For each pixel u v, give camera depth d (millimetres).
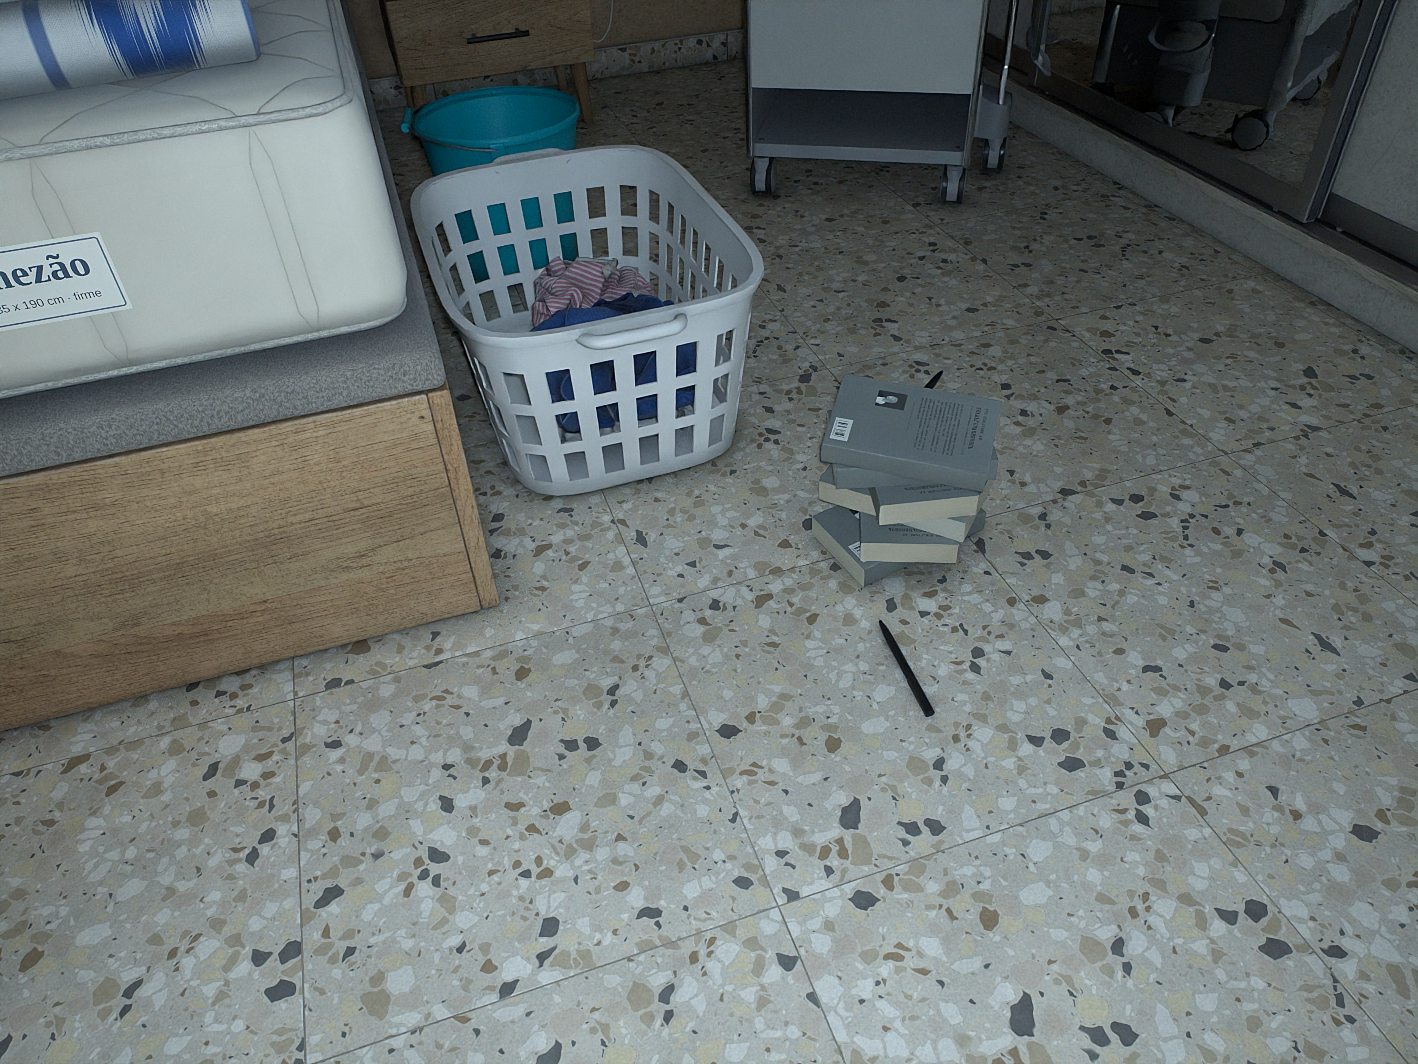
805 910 886
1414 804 942
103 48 844
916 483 1142
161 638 1065
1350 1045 783
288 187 868
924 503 1124
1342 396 1451
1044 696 1057
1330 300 1650
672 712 1061
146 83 881
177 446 944
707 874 917
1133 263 1791
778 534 1272
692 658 1118
